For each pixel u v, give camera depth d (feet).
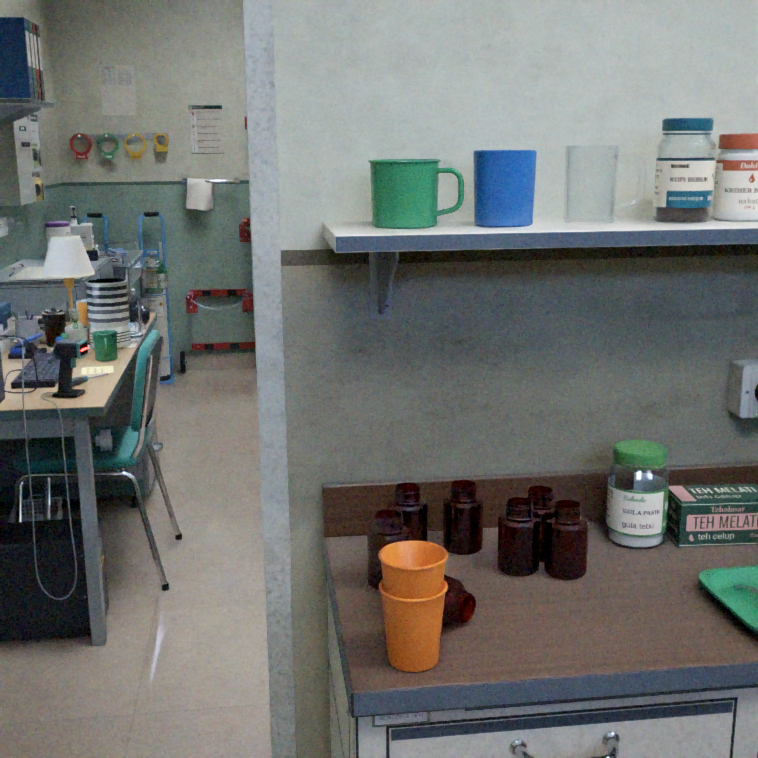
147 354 10.472
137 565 11.559
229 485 14.248
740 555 4.518
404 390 4.726
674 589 4.180
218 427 17.176
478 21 4.373
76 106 20.042
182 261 21.036
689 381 4.906
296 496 4.781
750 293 4.839
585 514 4.906
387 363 4.684
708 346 4.875
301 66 4.321
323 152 4.418
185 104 20.303
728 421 4.985
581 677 3.518
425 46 4.368
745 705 3.761
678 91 4.561
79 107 20.054
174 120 20.349
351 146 4.428
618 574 4.330
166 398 19.170
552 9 4.402
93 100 20.057
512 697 3.501
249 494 13.875
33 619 9.746
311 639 4.969
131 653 9.558
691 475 4.931
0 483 13.015
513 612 3.987
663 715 3.722
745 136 4.245
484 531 4.820
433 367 4.718
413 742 3.612
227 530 12.586
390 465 4.806
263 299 4.525
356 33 4.318
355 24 4.309
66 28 19.678
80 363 10.896
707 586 4.057
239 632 9.952
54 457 10.635
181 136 20.440
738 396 4.845
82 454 9.239
